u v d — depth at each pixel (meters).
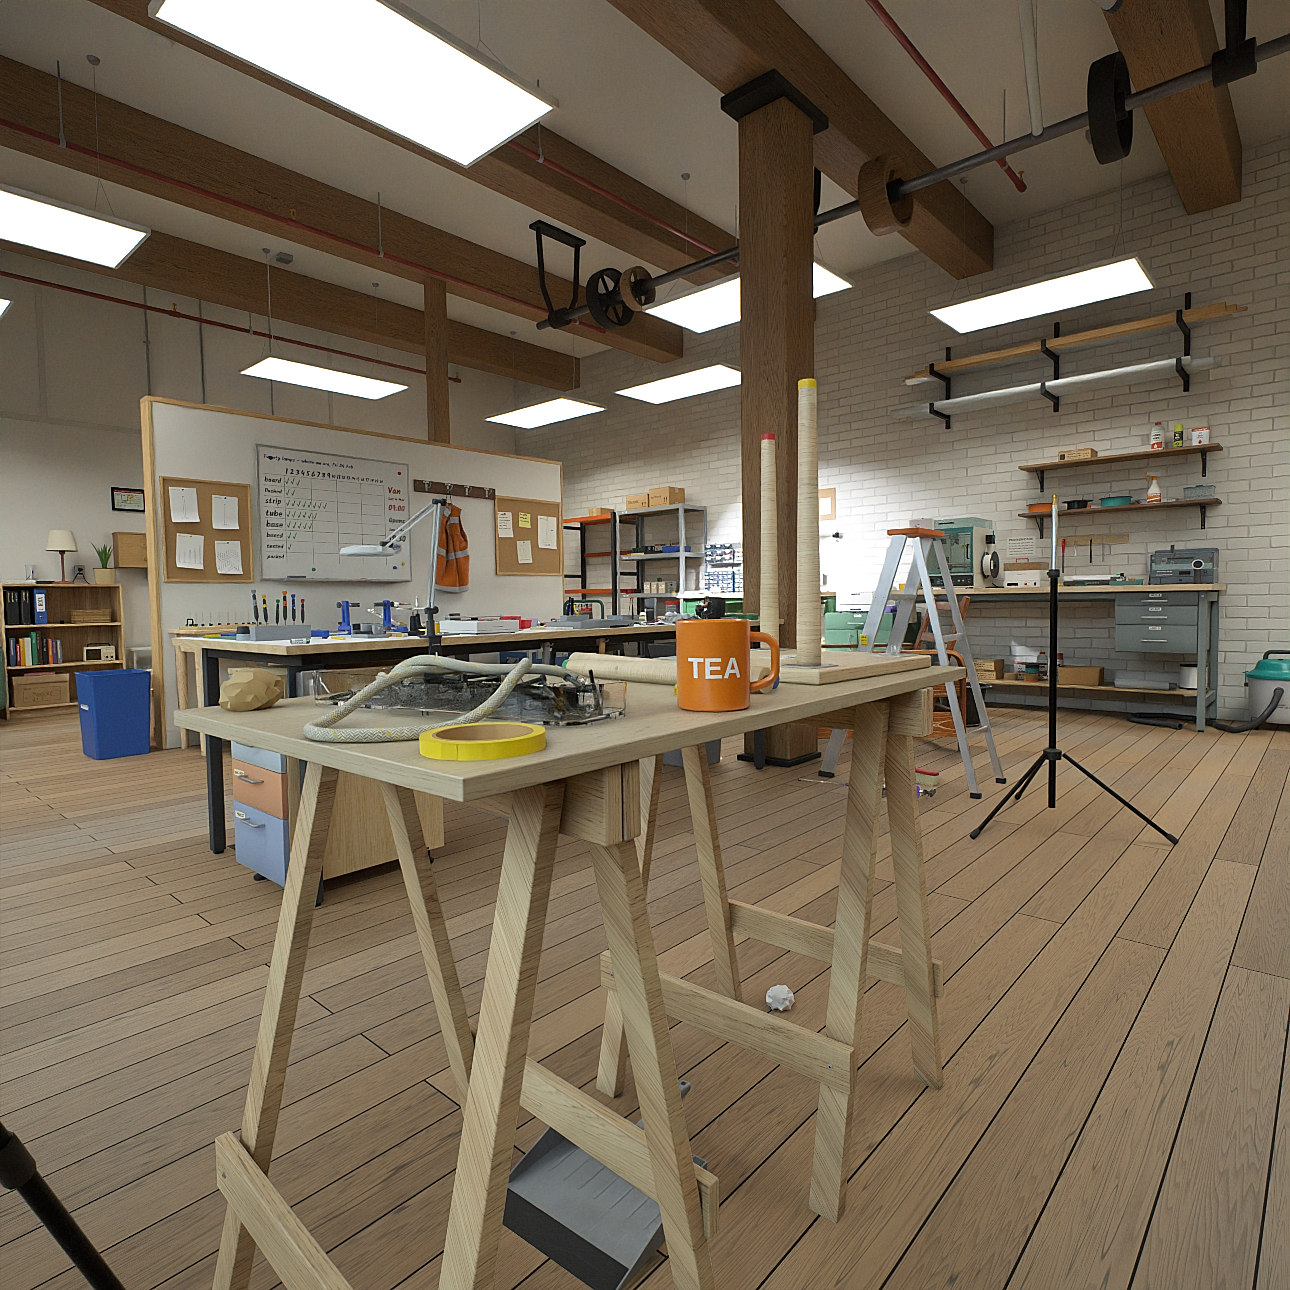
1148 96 3.407
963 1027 1.538
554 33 3.888
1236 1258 0.997
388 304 7.285
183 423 4.703
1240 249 5.002
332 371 6.354
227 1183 0.890
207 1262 1.014
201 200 4.796
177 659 4.626
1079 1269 0.984
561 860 2.561
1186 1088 1.339
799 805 3.193
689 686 0.825
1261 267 4.936
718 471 7.847
